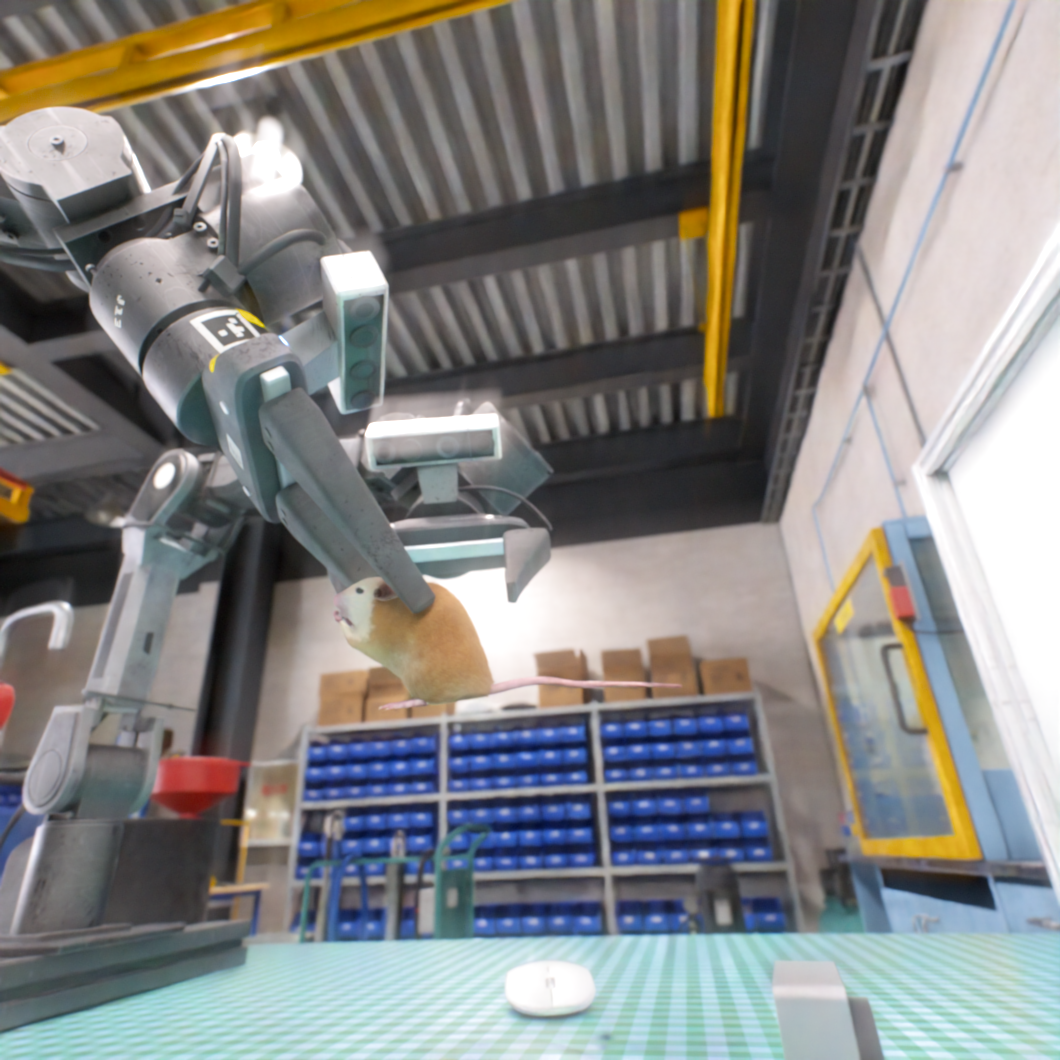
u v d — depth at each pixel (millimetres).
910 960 583
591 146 4636
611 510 7728
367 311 325
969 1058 319
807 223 4708
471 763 6411
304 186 4892
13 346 5517
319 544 320
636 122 4558
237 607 8044
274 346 271
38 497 8614
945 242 2880
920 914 1675
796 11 3925
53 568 9178
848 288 4140
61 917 557
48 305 5717
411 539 442
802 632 6723
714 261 3586
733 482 7542
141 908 1754
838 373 4540
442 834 6188
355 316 325
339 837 3174
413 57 4074
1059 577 708
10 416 7091
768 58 4163
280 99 4275
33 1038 443
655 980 526
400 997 503
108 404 6259
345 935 6072
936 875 1567
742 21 2589
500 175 4866
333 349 340
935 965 557
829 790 6116
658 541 7448
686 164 4758
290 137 4488
